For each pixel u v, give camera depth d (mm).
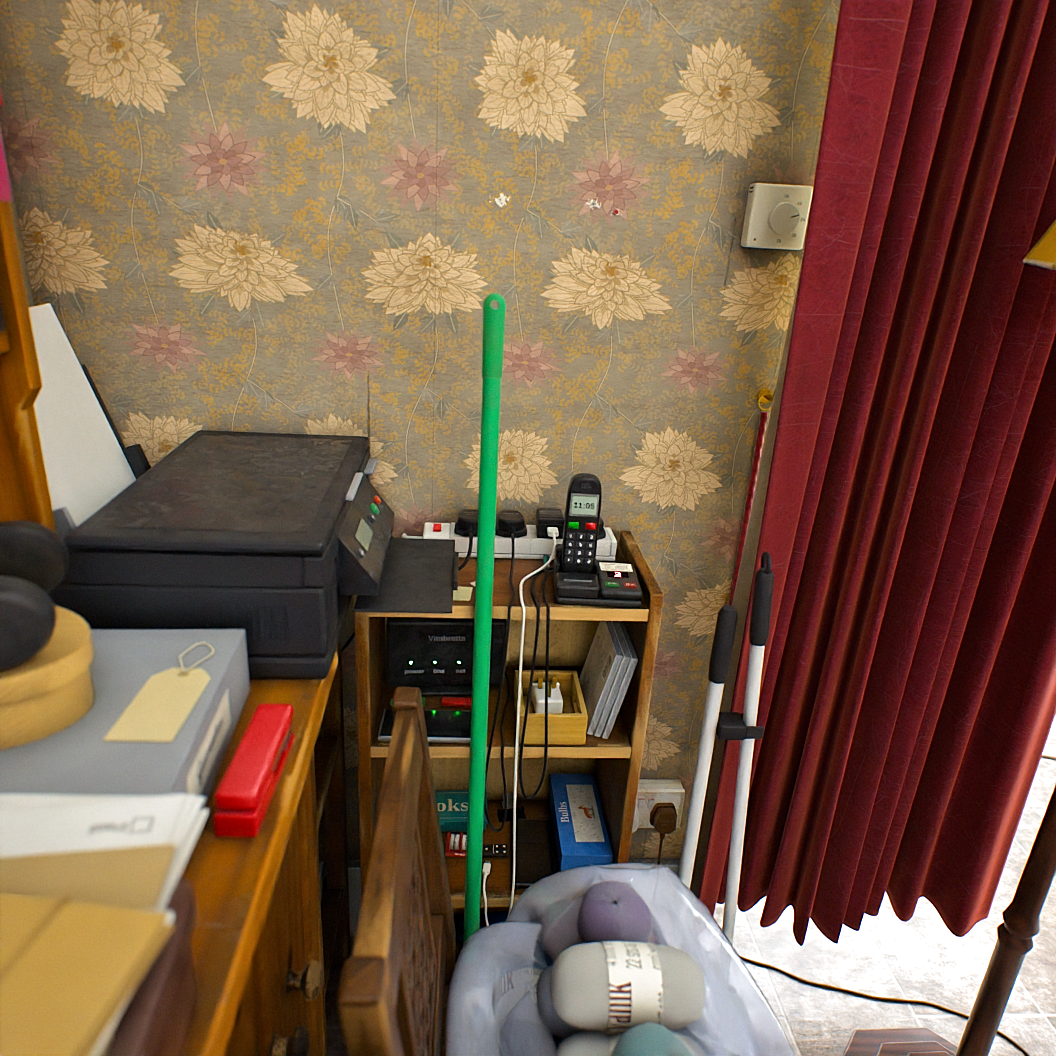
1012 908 1136
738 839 1232
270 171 1078
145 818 530
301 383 1186
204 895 598
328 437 1187
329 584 861
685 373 1219
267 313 1145
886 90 939
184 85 1034
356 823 1500
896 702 1270
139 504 884
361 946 595
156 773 610
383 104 1057
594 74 1060
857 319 1077
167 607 826
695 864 1494
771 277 1174
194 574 814
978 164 1053
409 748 810
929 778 1440
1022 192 1011
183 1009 484
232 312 1142
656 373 1216
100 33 1008
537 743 1157
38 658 633
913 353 1086
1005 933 1147
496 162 1091
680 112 1084
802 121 1098
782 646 1286
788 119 1096
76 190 1072
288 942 894
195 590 821
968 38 1016
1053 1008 1553
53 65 1018
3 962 404
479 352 1186
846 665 1351
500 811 1424
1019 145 1024
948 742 1387
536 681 1254
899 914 1519
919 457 1125
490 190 1104
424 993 809
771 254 1161
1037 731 1355
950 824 1504
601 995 784
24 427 809
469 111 1066
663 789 1482
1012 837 1465
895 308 1152
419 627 1222
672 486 1287
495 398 969
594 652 1244
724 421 1252
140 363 1160
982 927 1721
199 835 653
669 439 1257
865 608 1297
